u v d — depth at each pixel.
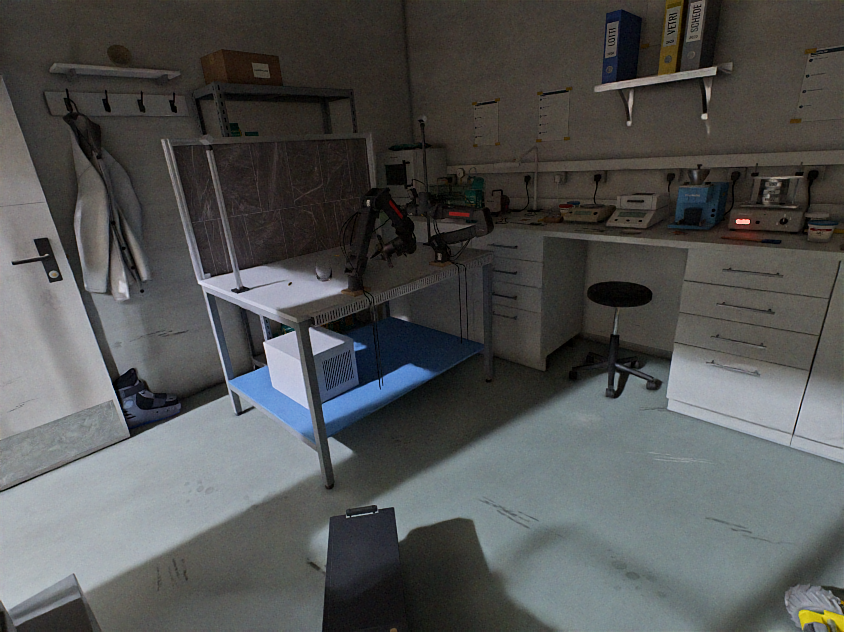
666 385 2.506
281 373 2.192
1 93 1.781
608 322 2.897
